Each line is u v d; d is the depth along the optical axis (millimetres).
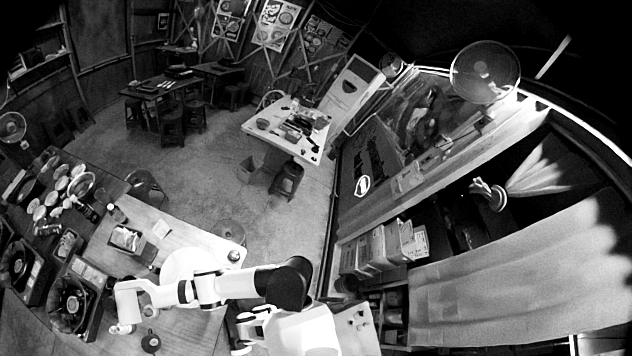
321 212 2410
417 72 1357
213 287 421
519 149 580
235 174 1937
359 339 363
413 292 927
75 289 308
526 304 281
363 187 1864
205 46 1655
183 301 377
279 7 981
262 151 2331
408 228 1165
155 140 1493
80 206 356
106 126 1082
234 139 2157
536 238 295
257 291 392
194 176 1646
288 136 1475
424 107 1999
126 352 404
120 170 1154
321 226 2302
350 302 457
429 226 1407
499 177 1472
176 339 563
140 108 1161
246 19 1244
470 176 2616
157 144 1496
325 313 368
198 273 405
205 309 399
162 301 333
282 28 1345
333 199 2554
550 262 212
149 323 523
